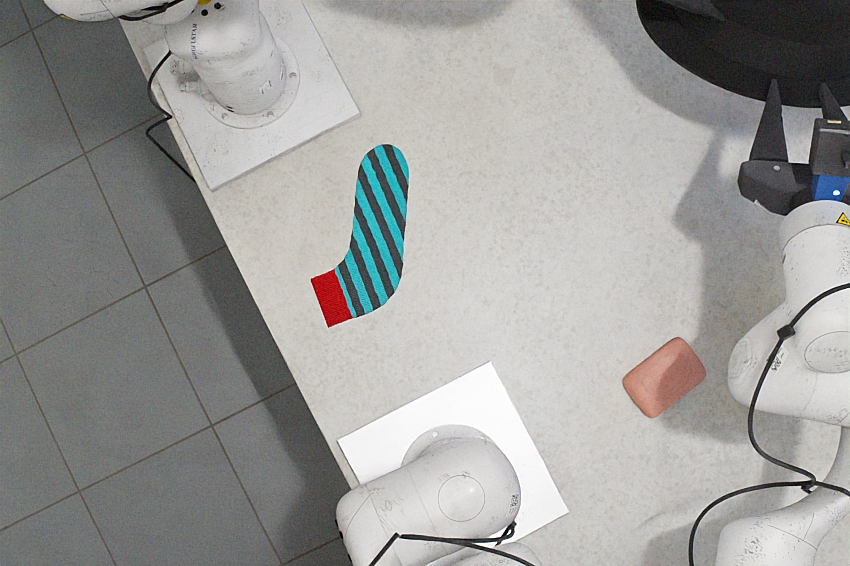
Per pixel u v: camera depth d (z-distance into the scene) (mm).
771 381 936
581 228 1432
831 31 1114
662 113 1448
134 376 2264
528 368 1414
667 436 1406
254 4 1153
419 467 1096
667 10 1238
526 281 1425
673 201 1436
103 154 2310
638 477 1401
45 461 2245
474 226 1431
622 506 1397
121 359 2268
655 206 1435
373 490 1092
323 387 1410
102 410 2257
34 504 2236
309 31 1438
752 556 916
